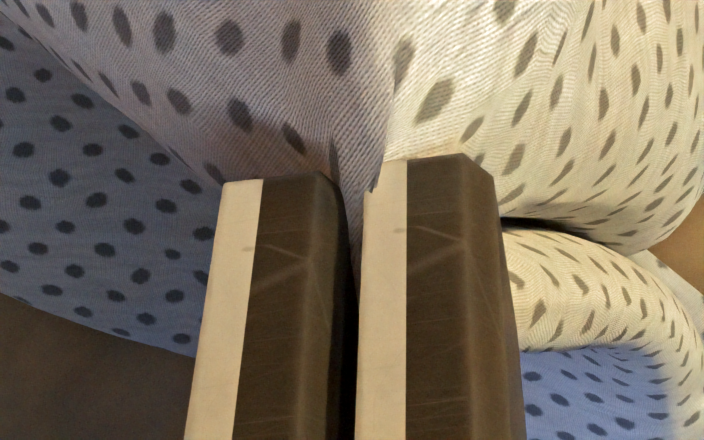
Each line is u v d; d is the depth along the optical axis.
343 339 0.109
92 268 0.296
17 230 0.289
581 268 0.189
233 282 0.112
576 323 0.183
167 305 0.301
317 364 0.105
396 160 0.121
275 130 0.134
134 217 0.287
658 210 0.232
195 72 0.143
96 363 0.330
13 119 0.272
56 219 0.287
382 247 0.113
